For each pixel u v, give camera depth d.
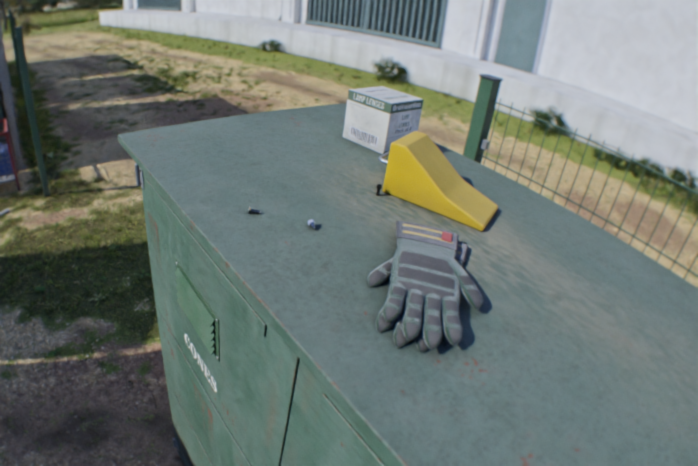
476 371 0.423
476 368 0.427
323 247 0.621
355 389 0.411
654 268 0.581
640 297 0.517
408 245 0.593
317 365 0.439
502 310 0.504
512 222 0.698
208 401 1.036
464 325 0.483
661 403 0.356
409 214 0.710
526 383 0.404
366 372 0.429
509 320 0.488
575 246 0.636
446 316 0.469
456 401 0.392
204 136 1.008
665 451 0.306
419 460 0.341
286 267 0.580
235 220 0.681
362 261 0.593
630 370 0.403
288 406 0.626
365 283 0.552
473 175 0.867
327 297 0.529
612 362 0.416
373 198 0.755
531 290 0.537
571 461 0.320
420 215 0.708
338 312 0.506
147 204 1.086
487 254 0.612
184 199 0.738
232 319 0.744
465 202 0.696
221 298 0.766
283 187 0.783
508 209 0.740
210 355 0.924
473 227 0.673
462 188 0.729
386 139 0.920
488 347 0.452
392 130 0.918
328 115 1.181
